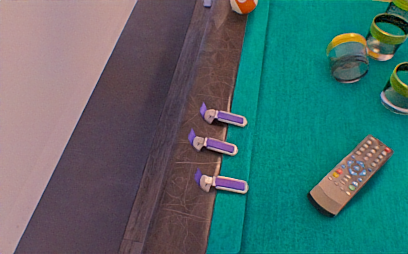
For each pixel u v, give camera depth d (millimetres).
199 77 598
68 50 390
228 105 555
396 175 528
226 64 612
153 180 1339
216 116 523
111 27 522
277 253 454
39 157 374
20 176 334
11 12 285
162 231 431
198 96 568
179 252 414
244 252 454
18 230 373
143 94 1301
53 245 957
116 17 536
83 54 429
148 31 1527
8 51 289
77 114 474
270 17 763
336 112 601
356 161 519
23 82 316
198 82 590
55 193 1051
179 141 519
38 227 987
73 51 402
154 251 417
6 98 296
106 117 1232
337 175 503
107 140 1172
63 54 380
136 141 1172
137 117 1234
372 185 517
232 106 553
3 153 303
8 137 307
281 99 617
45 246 955
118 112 1247
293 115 596
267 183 516
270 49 699
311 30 738
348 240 466
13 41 293
